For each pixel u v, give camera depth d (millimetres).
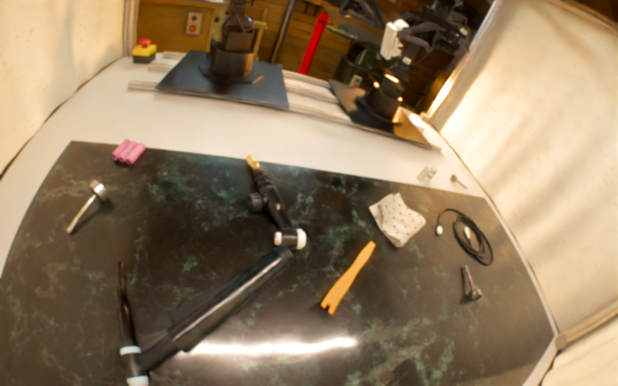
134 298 213
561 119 500
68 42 294
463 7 2181
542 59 533
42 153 256
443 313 351
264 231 355
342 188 494
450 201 639
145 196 313
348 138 664
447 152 947
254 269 267
